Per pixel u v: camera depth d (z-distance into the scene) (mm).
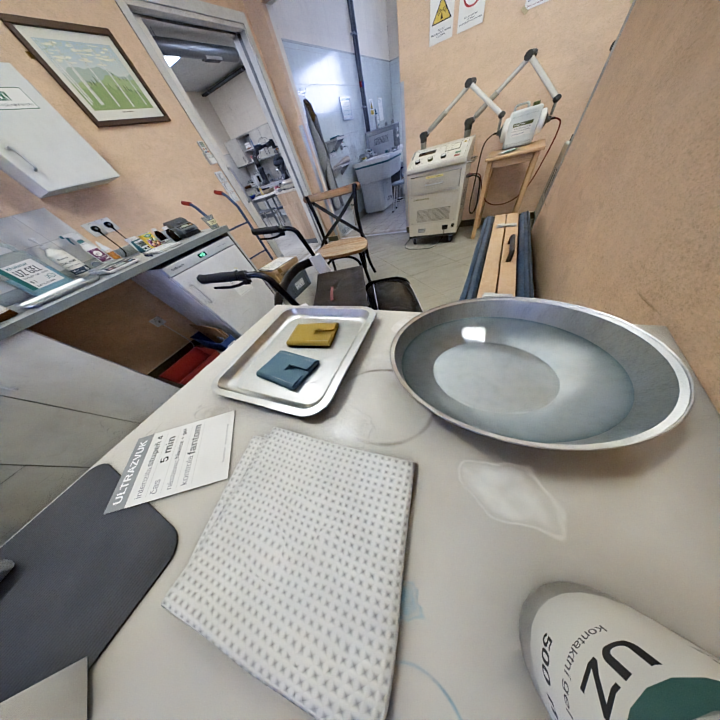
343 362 266
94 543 198
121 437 1176
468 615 124
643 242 286
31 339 853
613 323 175
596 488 148
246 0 1642
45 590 181
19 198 1062
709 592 111
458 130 1850
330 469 188
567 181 672
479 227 2365
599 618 91
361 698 107
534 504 150
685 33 315
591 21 1283
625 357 170
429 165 1750
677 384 134
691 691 59
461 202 1980
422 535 152
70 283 1077
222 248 1393
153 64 1336
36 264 1000
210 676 130
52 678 131
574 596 107
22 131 936
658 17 401
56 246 1183
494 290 579
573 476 155
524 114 1544
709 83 251
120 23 1196
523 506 150
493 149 1877
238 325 1625
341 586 136
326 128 2698
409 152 2087
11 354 822
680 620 108
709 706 56
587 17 1277
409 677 114
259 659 122
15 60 976
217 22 1550
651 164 311
